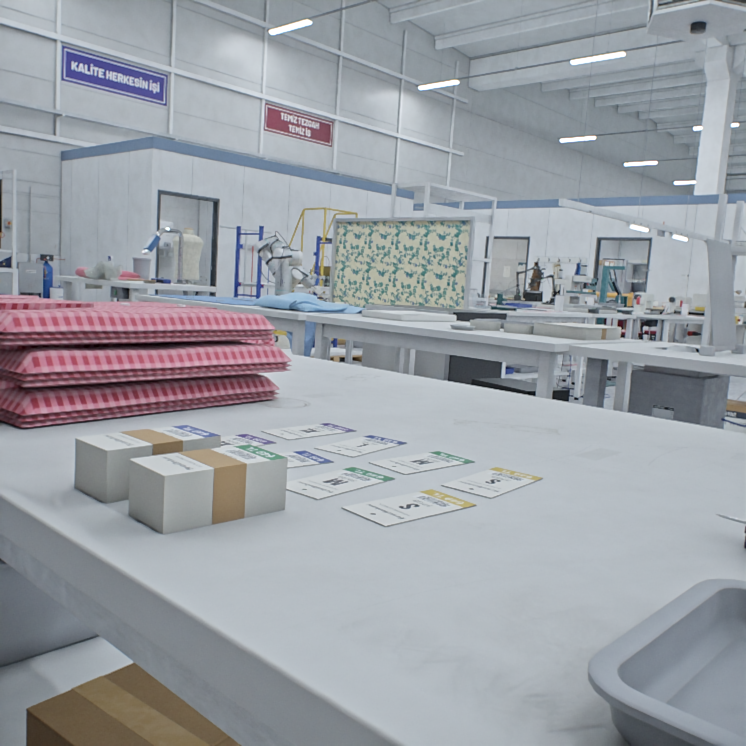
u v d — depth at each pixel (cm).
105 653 140.9
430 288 601.9
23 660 136.6
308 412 86.2
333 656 30.7
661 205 1378.9
